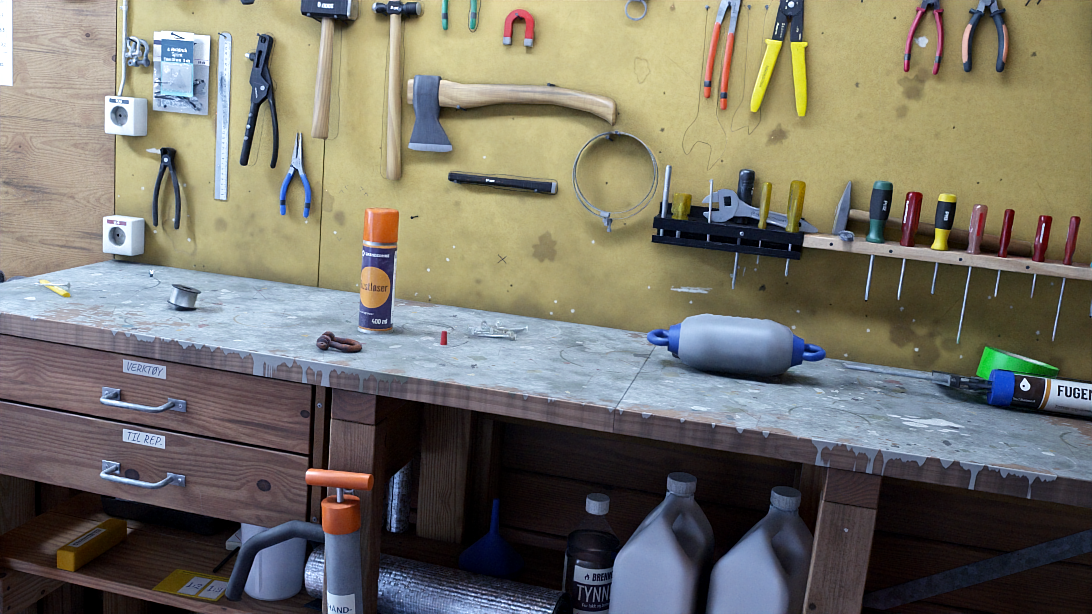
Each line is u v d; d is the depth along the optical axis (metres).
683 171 1.814
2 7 2.082
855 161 1.743
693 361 1.618
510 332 1.752
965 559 1.922
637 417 1.400
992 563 1.909
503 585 1.583
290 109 1.970
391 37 1.879
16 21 2.080
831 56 1.723
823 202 1.767
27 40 2.082
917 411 1.519
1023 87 1.661
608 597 1.651
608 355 1.689
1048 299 1.707
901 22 1.688
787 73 1.744
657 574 1.548
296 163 1.975
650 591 1.557
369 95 1.928
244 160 1.973
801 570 1.582
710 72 1.762
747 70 1.759
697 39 1.770
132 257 2.109
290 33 1.944
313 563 1.687
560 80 1.838
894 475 1.331
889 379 1.695
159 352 1.561
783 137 1.764
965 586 1.928
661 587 1.549
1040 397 1.547
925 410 1.528
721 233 1.745
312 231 2.003
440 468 1.975
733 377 1.620
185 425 1.587
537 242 1.899
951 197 1.655
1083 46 1.629
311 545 1.927
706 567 1.647
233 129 2.006
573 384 1.502
